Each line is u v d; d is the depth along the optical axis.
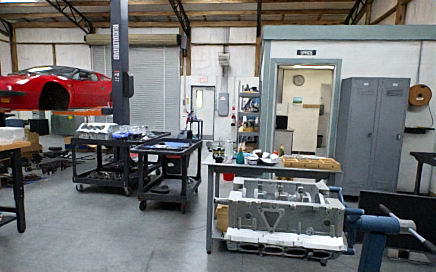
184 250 2.504
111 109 5.381
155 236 2.747
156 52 9.617
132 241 2.635
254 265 2.305
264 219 1.078
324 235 1.068
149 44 9.380
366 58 4.009
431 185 4.094
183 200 3.267
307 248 1.048
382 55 3.974
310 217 1.072
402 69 3.964
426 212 2.416
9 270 2.137
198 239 2.714
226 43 9.294
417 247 2.473
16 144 2.560
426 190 4.153
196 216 3.262
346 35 3.966
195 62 9.648
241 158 2.291
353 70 4.056
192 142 3.955
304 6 8.227
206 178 4.926
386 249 2.610
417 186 3.365
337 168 2.171
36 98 4.269
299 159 2.341
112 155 6.719
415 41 3.890
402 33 3.863
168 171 5.162
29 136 6.346
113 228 2.890
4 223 2.557
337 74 4.083
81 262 2.270
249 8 8.511
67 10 9.293
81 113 5.164
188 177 3.960
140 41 9.307
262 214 1.076
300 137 7.621
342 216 1.048
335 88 4.115
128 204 3.573
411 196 2.431
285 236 1.076
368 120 3.691
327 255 1.109
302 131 7.591
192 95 9.787
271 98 4.264
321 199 1.169
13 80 4.257
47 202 3.555
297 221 1.081
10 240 2.584
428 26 3.806
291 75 7.421
